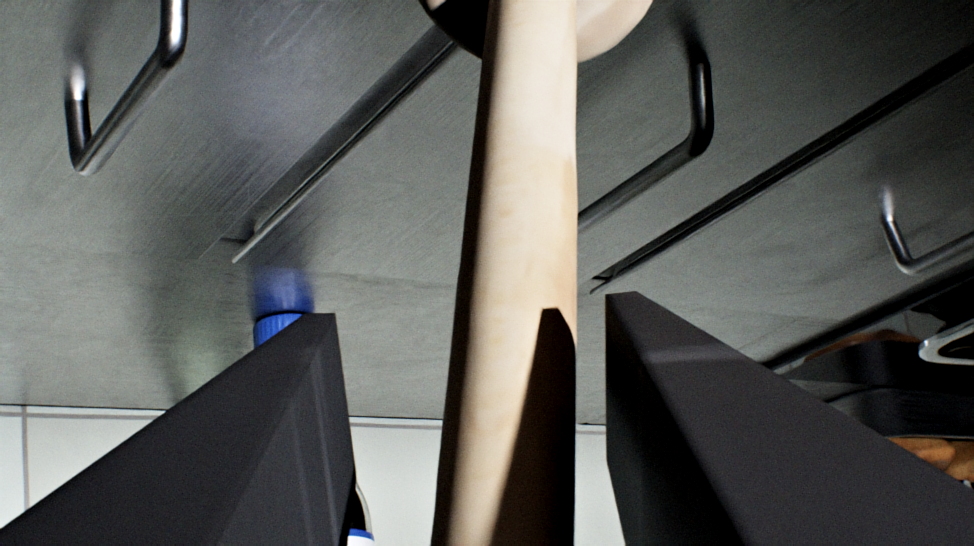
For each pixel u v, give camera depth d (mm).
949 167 615
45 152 496
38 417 803
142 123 485
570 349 73
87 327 684
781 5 466
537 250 77
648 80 503
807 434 53
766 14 470
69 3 412
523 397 67
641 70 496
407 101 495
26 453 792
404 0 434
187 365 757
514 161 84
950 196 647
